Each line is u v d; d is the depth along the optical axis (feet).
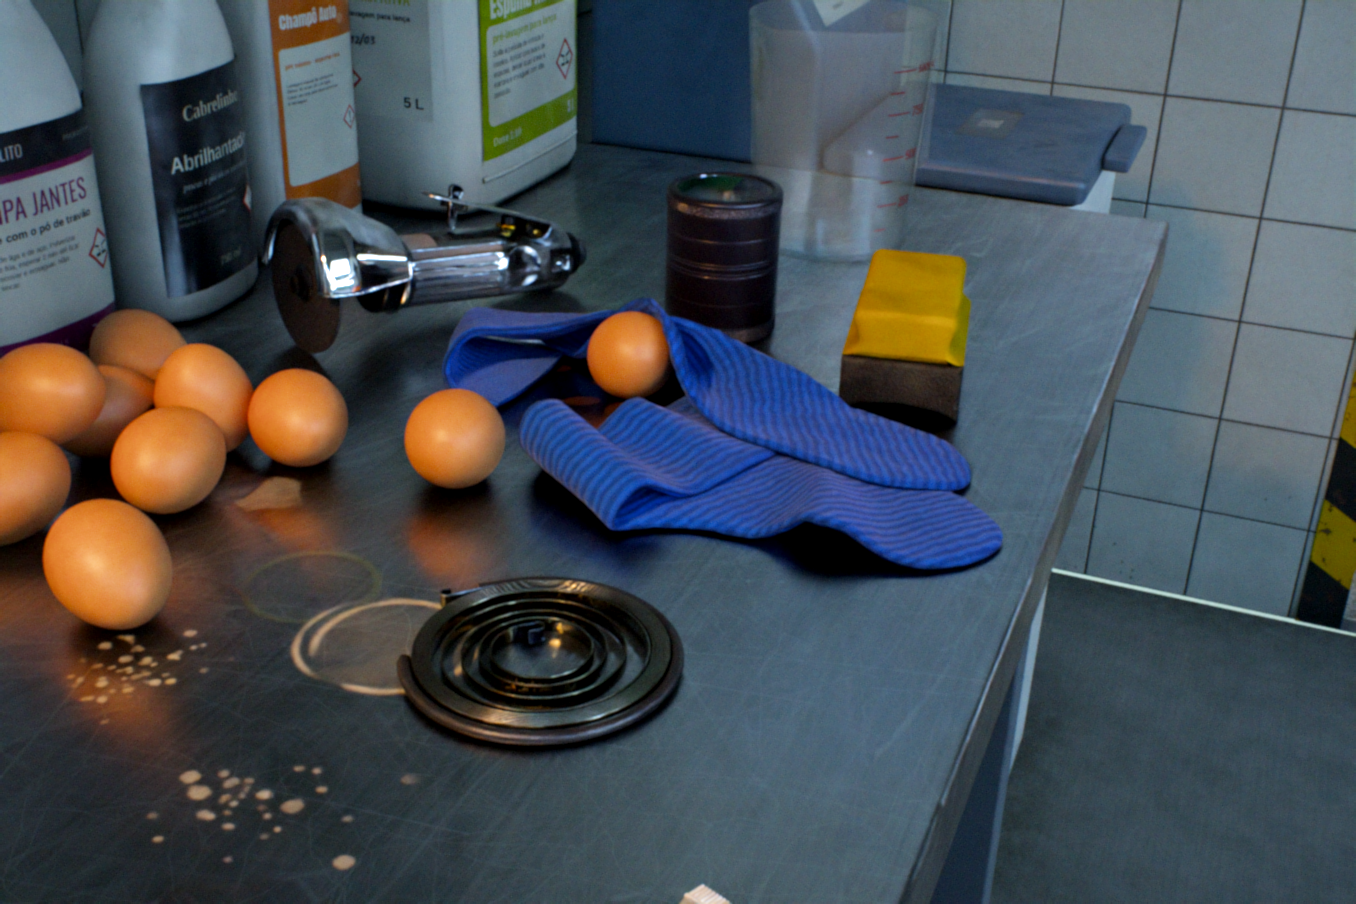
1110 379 2.712
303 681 1.822
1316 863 5.953
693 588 2.031
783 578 2.060
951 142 4.962
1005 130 5.110
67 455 2.331
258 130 2.998
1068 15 6.779
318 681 1.823
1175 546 7.606
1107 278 3.156
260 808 1.616
